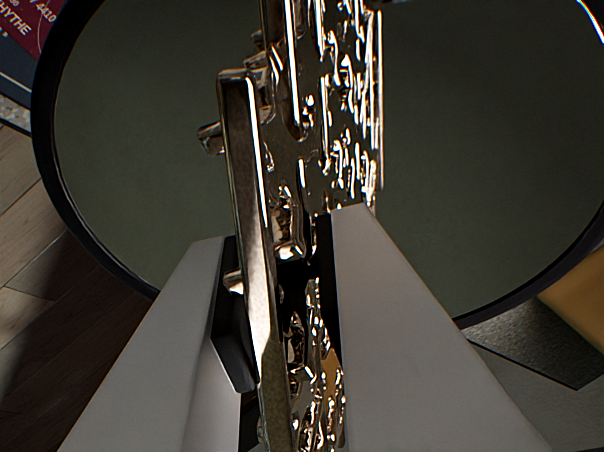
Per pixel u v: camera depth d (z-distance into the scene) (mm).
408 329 99
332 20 155
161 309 121
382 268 114
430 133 183
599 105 176
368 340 99
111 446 93
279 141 112
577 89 175
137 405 100
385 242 121
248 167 99
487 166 186
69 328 2224
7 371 2264
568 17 167
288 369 120
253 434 2803
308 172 141
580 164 184
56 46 179
